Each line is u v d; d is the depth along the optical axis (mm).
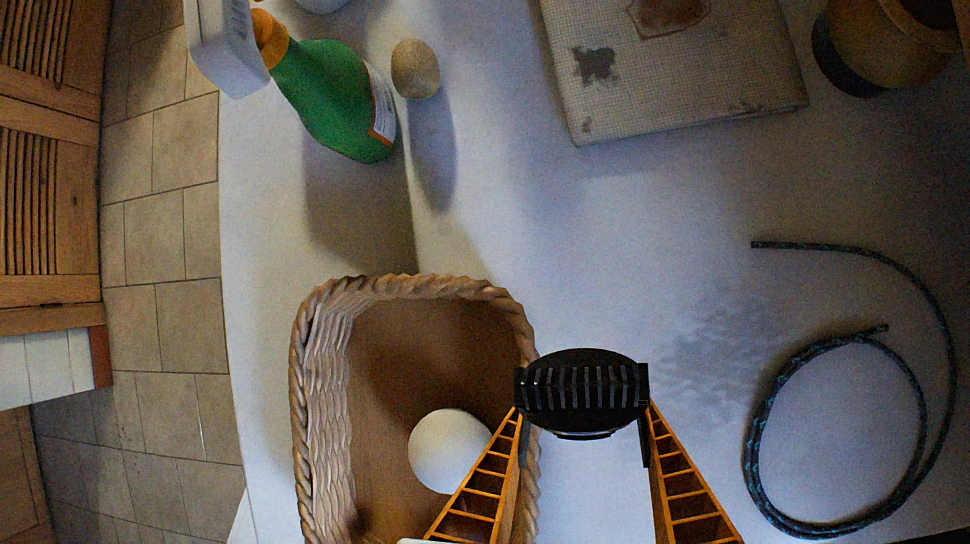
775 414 362
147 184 1635
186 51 1601
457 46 405
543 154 394
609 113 371
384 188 419
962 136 324
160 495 1657
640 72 368
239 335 449
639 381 117
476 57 403
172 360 1621
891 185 340
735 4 350
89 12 1565
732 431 369
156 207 1626
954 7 196
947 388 330
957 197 327
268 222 441
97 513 1744
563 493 395
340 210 427
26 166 1356
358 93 331
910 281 338
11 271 1295
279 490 445
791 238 358
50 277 1449
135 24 1657
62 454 1776
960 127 324
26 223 1359
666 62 365
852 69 308
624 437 385
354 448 420
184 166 1599
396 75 371
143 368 1652
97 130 1665
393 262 418
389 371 412
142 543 1692
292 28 435
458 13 405
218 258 1572
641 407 135
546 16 376
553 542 397
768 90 345
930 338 334
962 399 327
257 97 442
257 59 227
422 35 411
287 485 443
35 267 1393
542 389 129
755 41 347
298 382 354
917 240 336
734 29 352
